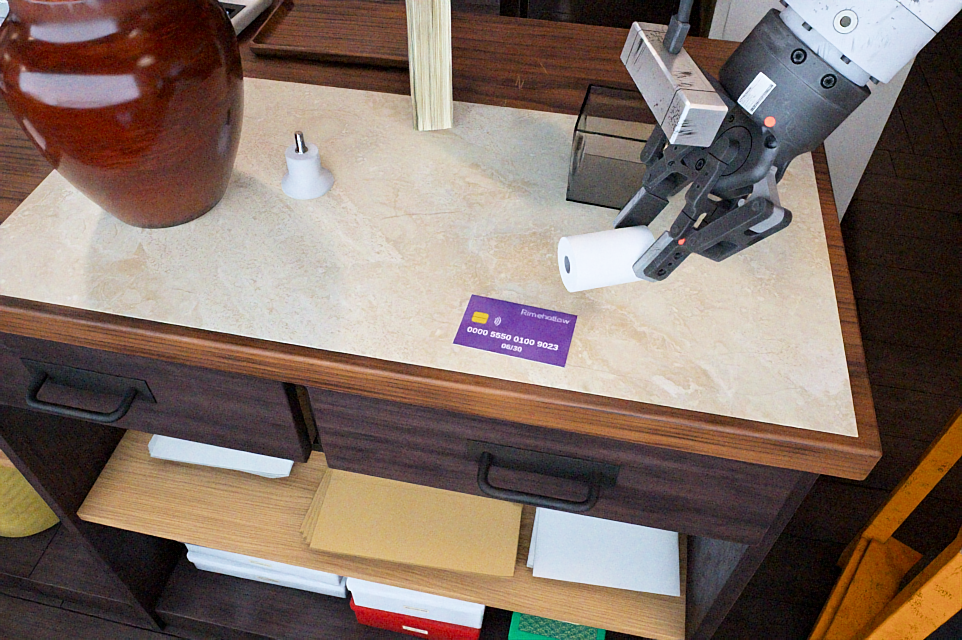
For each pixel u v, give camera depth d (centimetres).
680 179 51.0
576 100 80.2
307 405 67.7
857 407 53.1
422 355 55.8
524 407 54.5
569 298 60.0
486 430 59.4
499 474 63.8
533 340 56.8
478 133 75.5
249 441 68.4
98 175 56.7
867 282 187.9
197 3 55.6
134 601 118.1
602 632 115.7
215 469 103.6
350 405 60.7
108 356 62.8
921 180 217.4
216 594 125.3
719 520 62.2
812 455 51.9
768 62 40.8
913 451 154.1
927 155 226.0
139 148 55.1
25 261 62.3
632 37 43.9
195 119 56.3
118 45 51.2
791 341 57.1
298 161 66.1
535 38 89.5
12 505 123.7
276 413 63.9
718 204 47.2
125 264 62.1
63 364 65.3
